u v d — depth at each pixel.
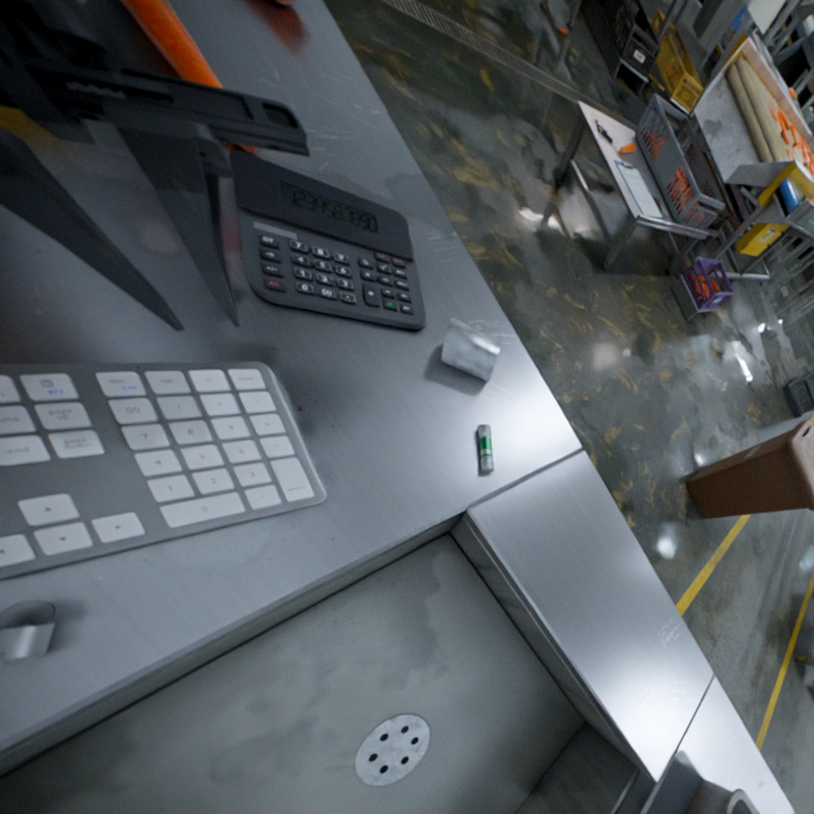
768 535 2.499
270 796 0.298
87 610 0.159
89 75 0.103
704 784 0.399
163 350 0.193
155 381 0.182
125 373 0.175
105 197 0.189
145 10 0.199
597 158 2.055
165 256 0.201
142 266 0.194
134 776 0.254
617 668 0.362
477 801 0.403
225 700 0.293
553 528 0.346
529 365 0.370
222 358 0.209
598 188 1.989
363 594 0.374
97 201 0.187
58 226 0.112
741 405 2.682
